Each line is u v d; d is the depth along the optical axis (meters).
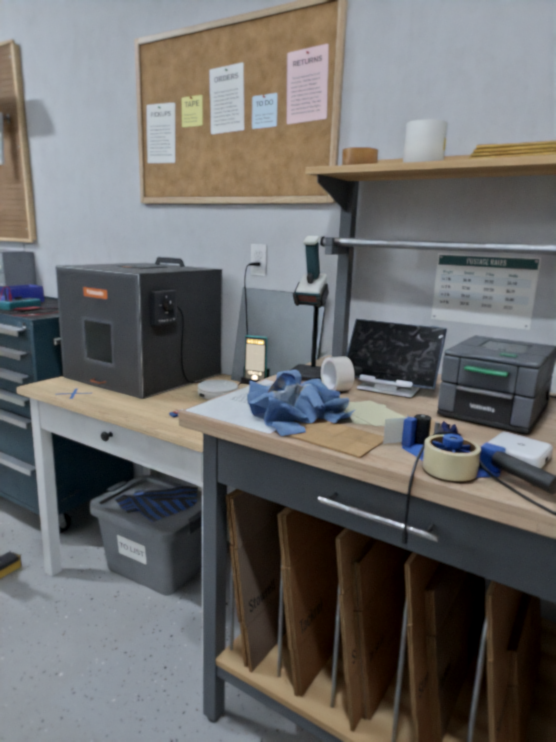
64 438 2.182
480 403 1.166
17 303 2.247
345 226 1.657
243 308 1.989
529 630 1.248
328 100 1.656
